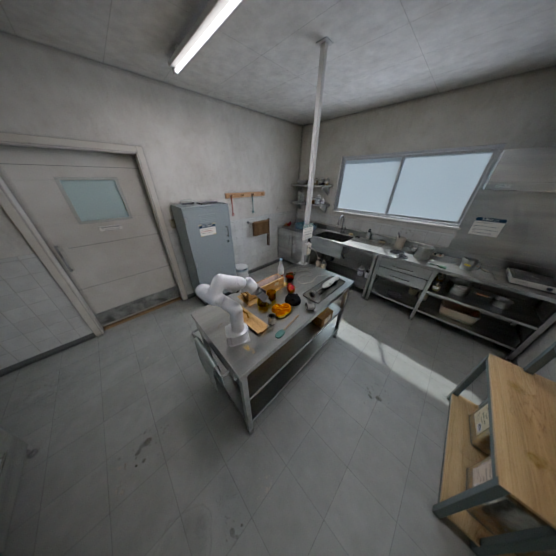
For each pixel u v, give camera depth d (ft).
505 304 6.105
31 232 5.042
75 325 6.465
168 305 8.793
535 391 3.434
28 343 5.793
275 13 3.365
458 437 4.117
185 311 8.406
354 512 3.368
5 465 3.286
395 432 4.436
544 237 5.833
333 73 5.265
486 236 6.735
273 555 2.978
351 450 4.137
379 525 3.243
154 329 7.396
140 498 3.498
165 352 6.426
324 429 4.480
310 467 3.889
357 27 3.663
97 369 5.841
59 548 3.022
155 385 5.403
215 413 4.770
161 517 3.304
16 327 5.489
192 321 7.823
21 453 3.652
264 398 4.623
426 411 4.842
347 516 3.327
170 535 3.138
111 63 4.877
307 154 10.876
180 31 3.795
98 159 5.715
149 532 3.164
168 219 7.348
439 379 5.621
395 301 8.237
